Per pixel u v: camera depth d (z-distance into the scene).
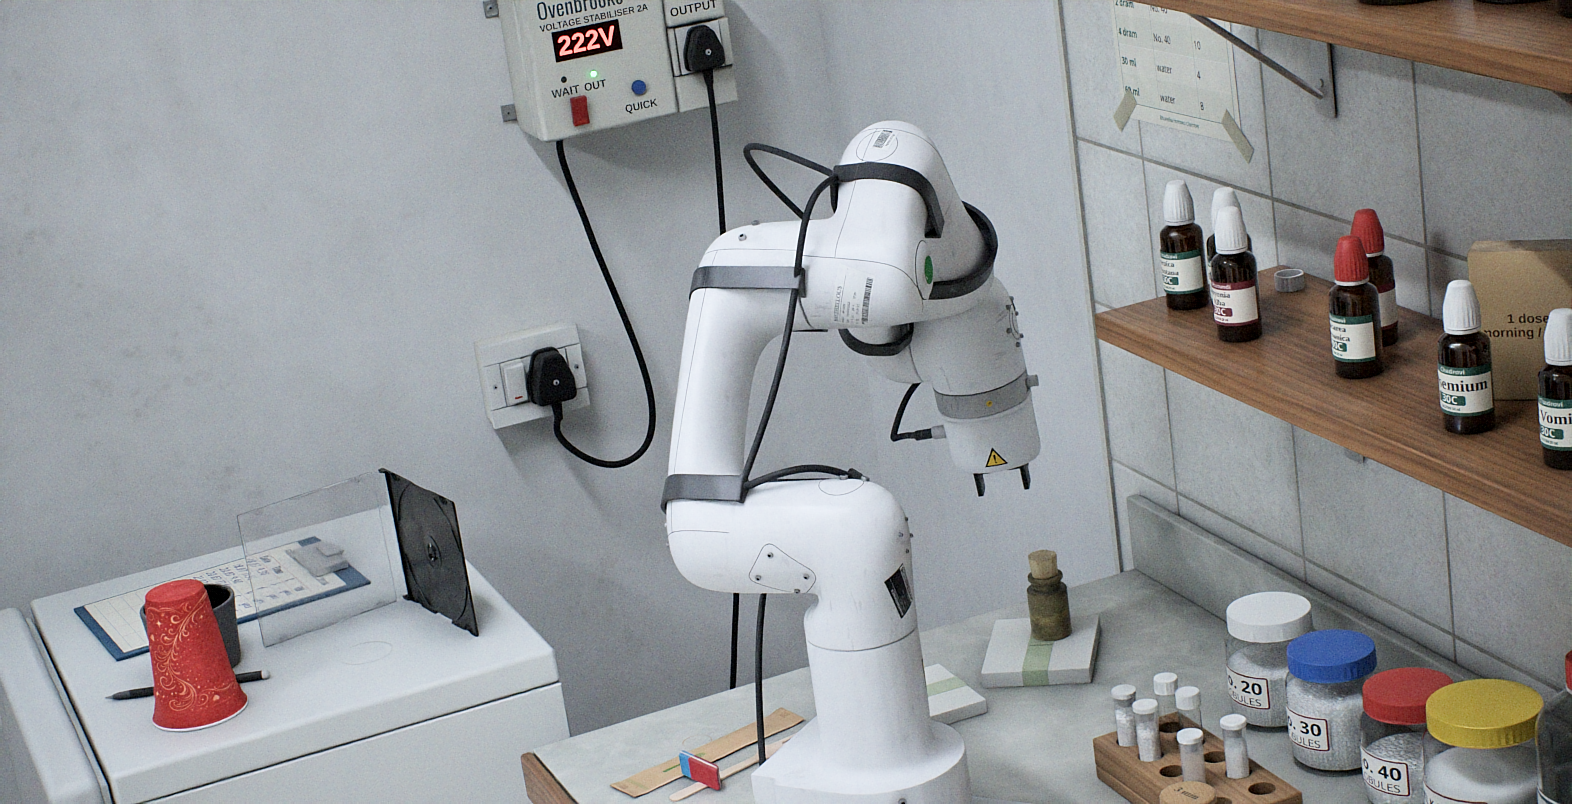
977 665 2.321
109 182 2.644
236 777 2.244
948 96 2.637
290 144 2.704
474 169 2.783
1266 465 2.234
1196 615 2.358
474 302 2.814
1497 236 1.864
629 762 2.233
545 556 2.908
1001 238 2.603
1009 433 2.221
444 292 2.799
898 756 1.930
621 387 2.898
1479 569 1.981
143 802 2.219
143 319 2.686
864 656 1.905
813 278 1.966
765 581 1.914
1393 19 1.633
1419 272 1.962
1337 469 2.132
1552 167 1.790
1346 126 2.005
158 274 2.682
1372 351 1.842
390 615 2.453
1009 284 2.611
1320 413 1.801
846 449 3.019
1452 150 1.889
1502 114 1.826
